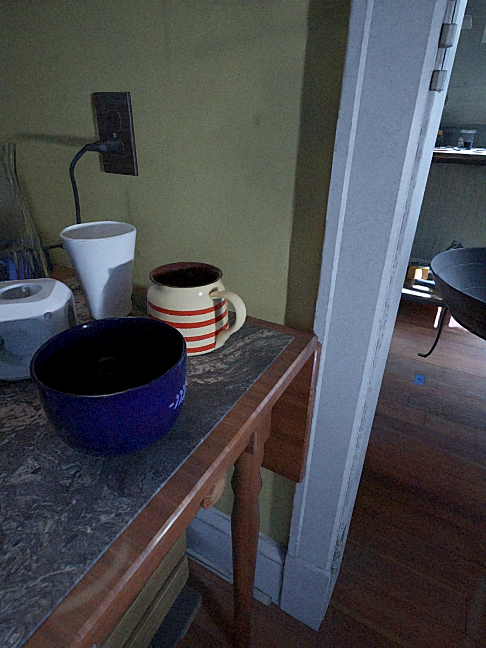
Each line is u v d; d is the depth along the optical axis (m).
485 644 0.820
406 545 1.007
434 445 1.318
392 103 0.397
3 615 0.201
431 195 2.331
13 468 0.284
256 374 0.393
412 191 0.435
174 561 0.717
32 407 0.343
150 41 0.518
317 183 0.484
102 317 0.479
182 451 0.301
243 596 0.699
